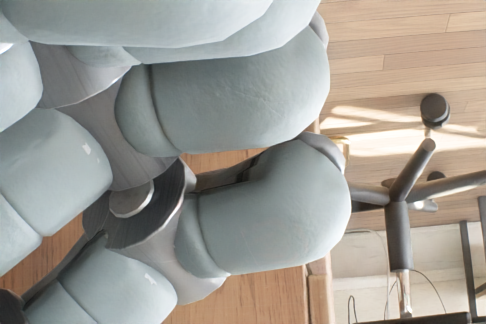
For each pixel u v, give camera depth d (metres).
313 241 0.083
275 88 0.070
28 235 0.076
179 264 0.089
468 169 1.649
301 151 0.085
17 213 0.074
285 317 0.515
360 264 2.303
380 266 2.291
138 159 0.082
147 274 0.087
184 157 0.567
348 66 1.055
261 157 0.087
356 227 2.241
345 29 0.939
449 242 2.283
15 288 0.550
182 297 0.095
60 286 0.085
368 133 1.358
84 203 0.080
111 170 0.082
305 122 0.075
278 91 0.070
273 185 0.082
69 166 0.075
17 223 0.074
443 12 0.899
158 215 0.086
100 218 0.090
